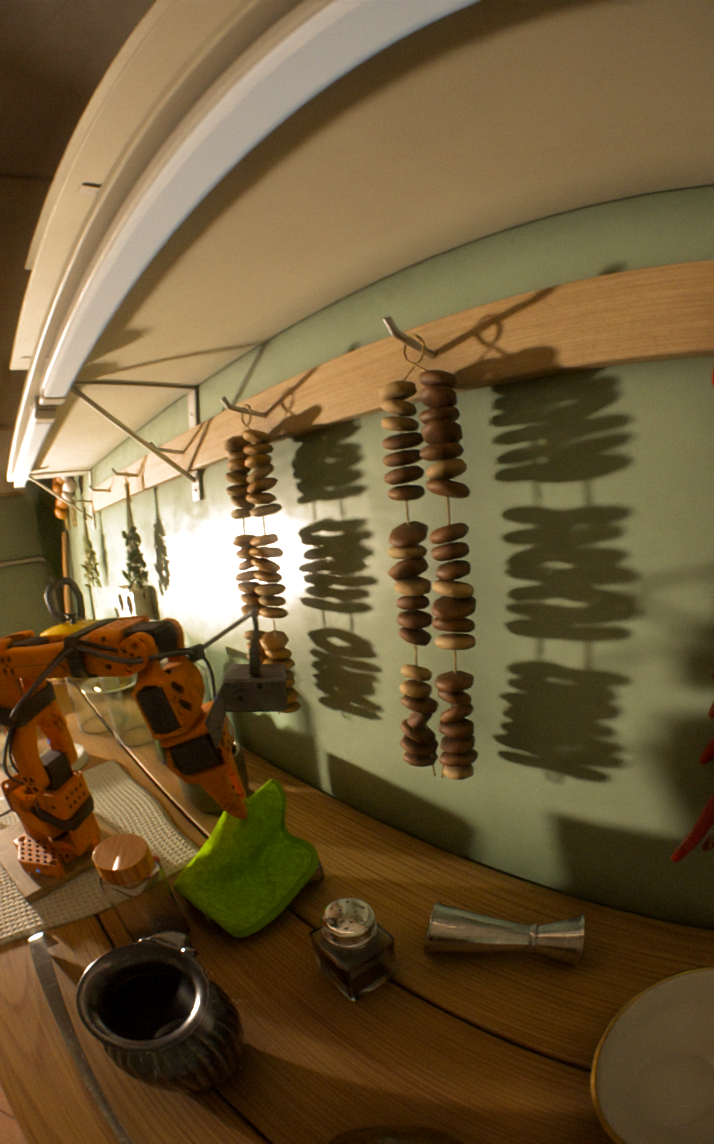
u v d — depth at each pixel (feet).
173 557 2.306
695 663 0.749
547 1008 0.630
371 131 0.498
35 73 1.665
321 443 1.377
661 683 0.804
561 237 0.752
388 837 1.374
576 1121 0.311
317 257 0.943
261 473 1.353
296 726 1.737
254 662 0.924
